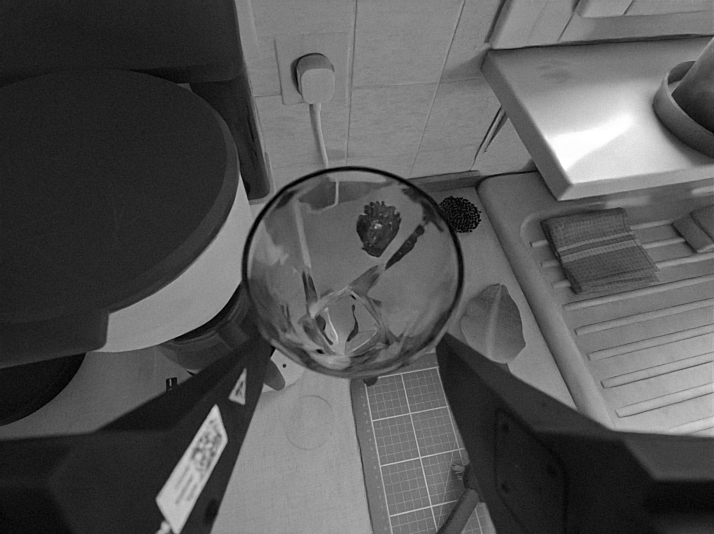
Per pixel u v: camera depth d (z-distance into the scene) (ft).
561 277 1.725
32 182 0.503
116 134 0.556
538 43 1.221
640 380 1.521
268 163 1.186
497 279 1.692
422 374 1.448
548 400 0.259
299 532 1.187
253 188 1.133
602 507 0.174
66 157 0.528
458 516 1.118
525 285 1.660
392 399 1.394
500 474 0.272
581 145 1.040
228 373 0.299
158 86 0.613
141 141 0.554
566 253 1.735
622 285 1.672
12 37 0.640
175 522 0.234
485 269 1.712
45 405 1.297
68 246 0.463
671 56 1.298
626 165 1.017
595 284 1.635
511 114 1.160
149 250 0.469
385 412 1.370
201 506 0.267
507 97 1.165
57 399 1.309
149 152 0.545
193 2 0.735
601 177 0.987
